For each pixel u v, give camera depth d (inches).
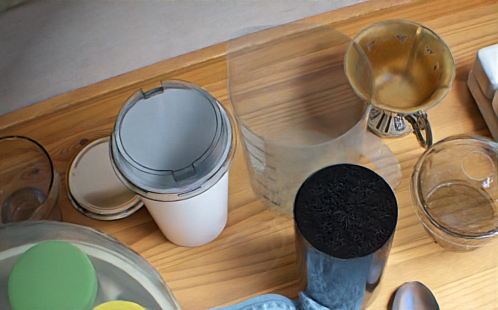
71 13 28.22
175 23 30.78
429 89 31.58
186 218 28.76
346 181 26.25
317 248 25.57
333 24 33.05
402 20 30.95
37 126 32.22
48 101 31.75
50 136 33.14
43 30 28.44
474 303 30.93
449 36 34.73
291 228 31.90
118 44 30.68
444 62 30.64
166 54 32.26
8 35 27.96
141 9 29.39
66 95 31.82
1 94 30.67
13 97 31.11
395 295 30.60
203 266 31.42
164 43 31.61
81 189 32.24
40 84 31.05
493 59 31.34
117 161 26.61
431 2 33.78
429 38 30.86
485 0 34.84
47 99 31.80
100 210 31.89
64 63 30.49
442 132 33.23
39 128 32.39
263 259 31.51
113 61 31.47
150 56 32.02
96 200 32.08
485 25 34.94
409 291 30.84
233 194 32.36
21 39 28.41
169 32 31.13
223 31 32.21
